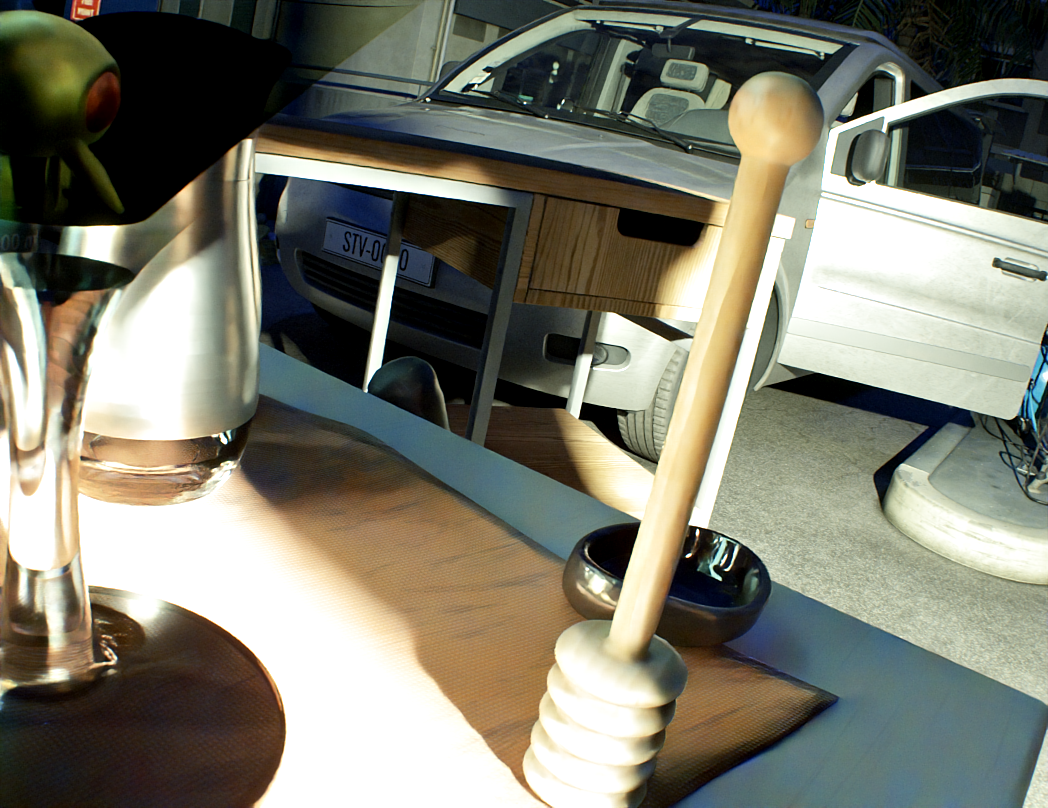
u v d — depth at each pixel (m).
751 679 0.184
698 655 0.189
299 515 0.217
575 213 1.248
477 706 0.159
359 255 3.002
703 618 0.179
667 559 0.127
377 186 1.118
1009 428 4.359
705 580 0.211
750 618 0.184
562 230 1.249
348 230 3.021
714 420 0.122
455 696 0.161
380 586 0.192
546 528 0.241
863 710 0.181
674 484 0.124
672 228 1.581
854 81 3.444
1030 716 0.188
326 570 0.194
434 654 0.172
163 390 0.188
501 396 3.648
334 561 0.199
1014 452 3.878
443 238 1.485
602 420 3.607
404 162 1.122
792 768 0.158
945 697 0.191
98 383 0.184
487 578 0.205
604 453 1.739
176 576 0.179
